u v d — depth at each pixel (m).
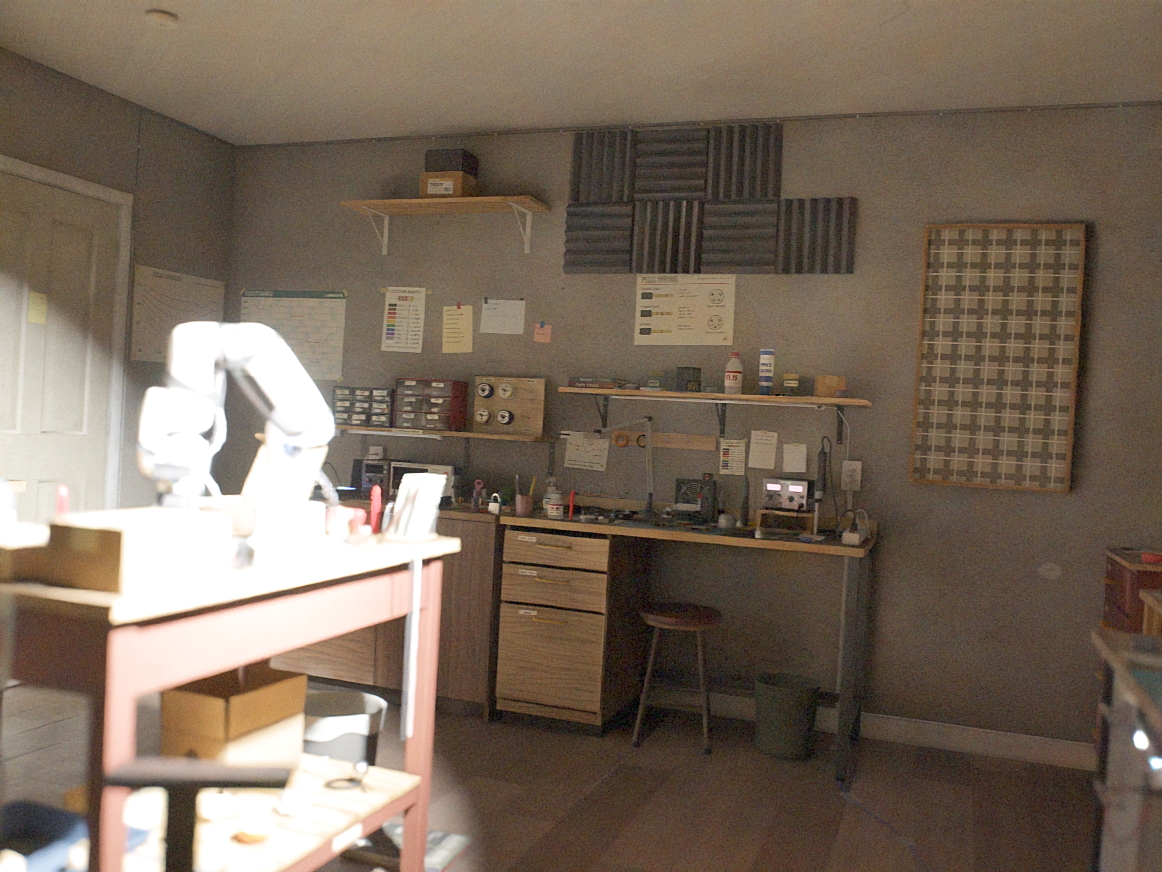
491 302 4.538
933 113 3.896
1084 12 2.947
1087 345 3.711
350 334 4.789
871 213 3.979
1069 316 3.679
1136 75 3.410
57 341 4.085
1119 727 2.233
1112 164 3.686
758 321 4.129
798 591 4.065
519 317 4.490
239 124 4.644
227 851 1.959
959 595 3.856
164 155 4.568
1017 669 3.783
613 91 3.912
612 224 4.320
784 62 3.502
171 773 1.341
